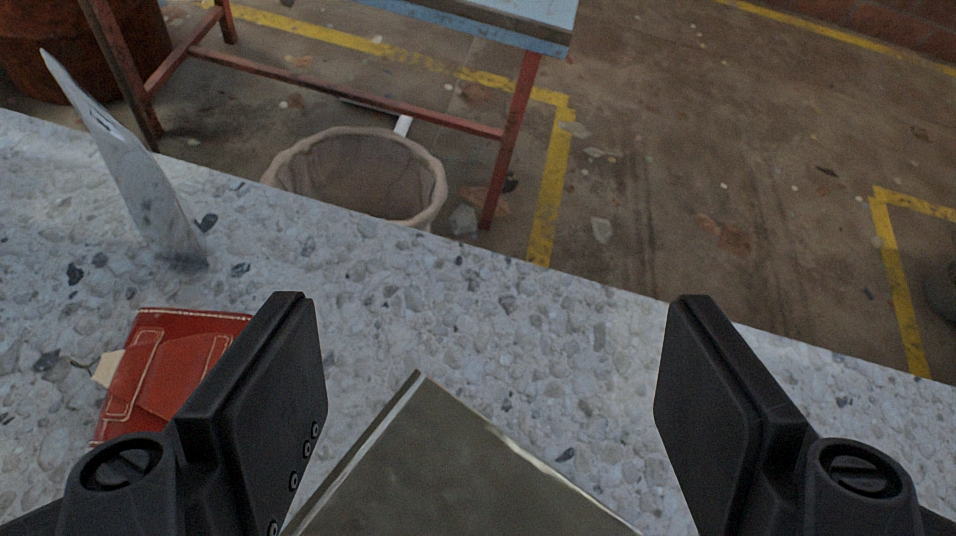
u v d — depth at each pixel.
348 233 0.680
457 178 1.933
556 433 0.588
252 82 2.018
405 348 0.611
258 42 2.140
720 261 1.933
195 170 0.692
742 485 0.077
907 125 2.608
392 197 1.403
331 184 1.362
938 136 2.607
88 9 1.229
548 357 0.635
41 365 0.534
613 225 1.938
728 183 2.159
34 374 0.528
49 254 0.598
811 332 1.833
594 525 0.531
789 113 2.485
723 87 2.503
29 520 0.065
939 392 0.701
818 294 1.929
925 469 0.637
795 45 2.821
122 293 0.589
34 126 0.686
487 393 0.599
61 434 0.505
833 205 2.198
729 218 2.055
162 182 0.491
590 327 0.666
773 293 1.896
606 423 0.603
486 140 2.058
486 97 2.185
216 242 0.642
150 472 0.066
